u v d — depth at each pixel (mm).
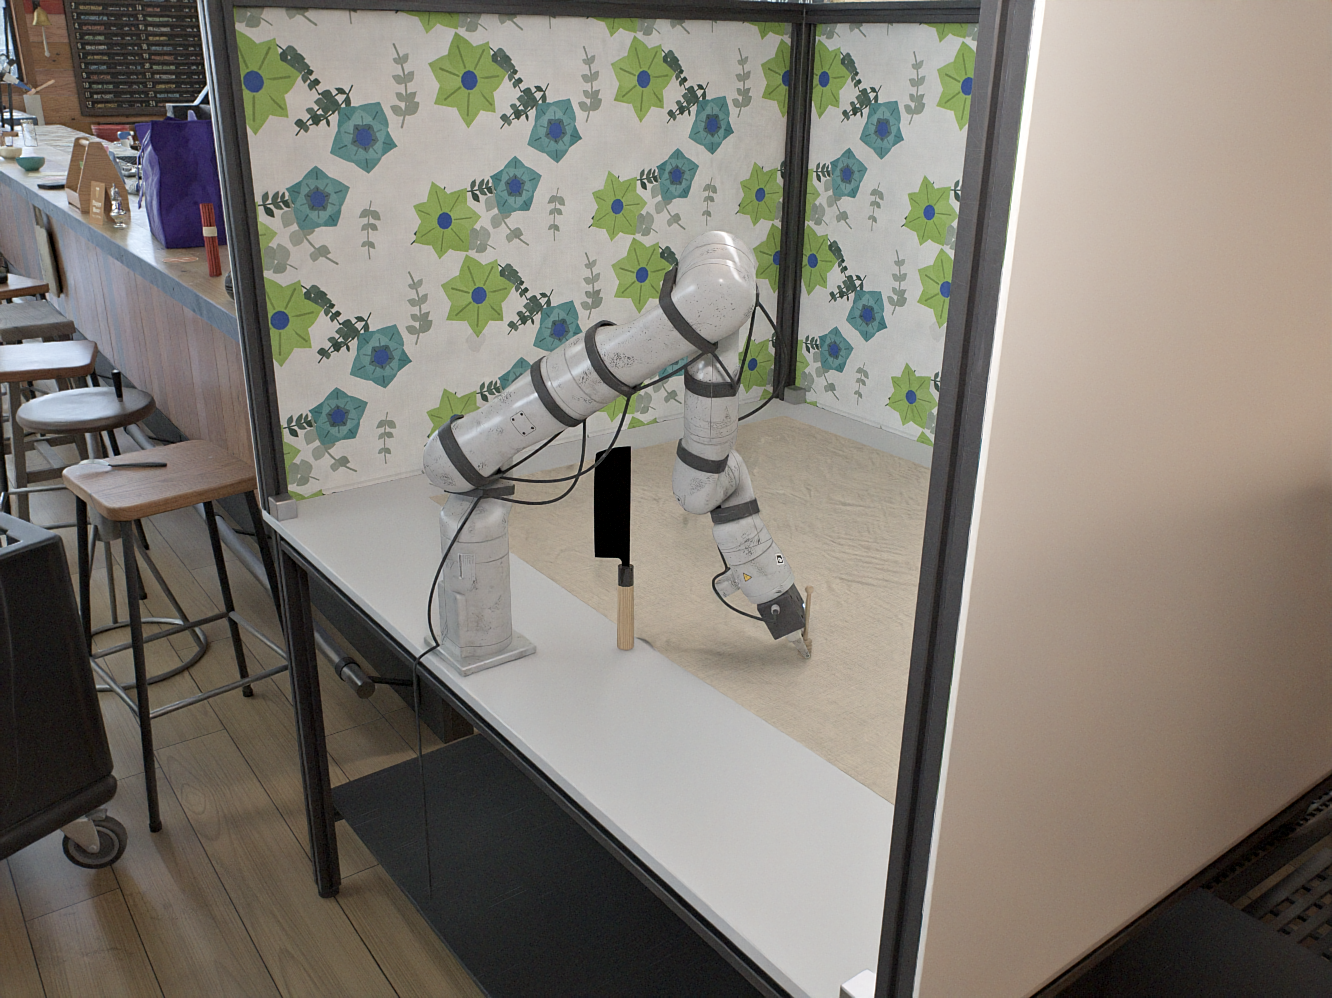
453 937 1991
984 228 734
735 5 2362
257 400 2007
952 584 809
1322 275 978
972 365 755
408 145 2073
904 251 2448
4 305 4148
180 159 3555
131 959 2245
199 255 3507
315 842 2352
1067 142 711
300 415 2105
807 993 1057
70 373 3401
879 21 2322
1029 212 709
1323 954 2301
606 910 2059
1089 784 1005
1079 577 884
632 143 2360
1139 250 796
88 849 2451
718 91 2451
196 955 2257
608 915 2047
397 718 3054
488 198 2201
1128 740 1026
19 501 4008
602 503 1571
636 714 1488
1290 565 1128
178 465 2632
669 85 2371
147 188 3702
